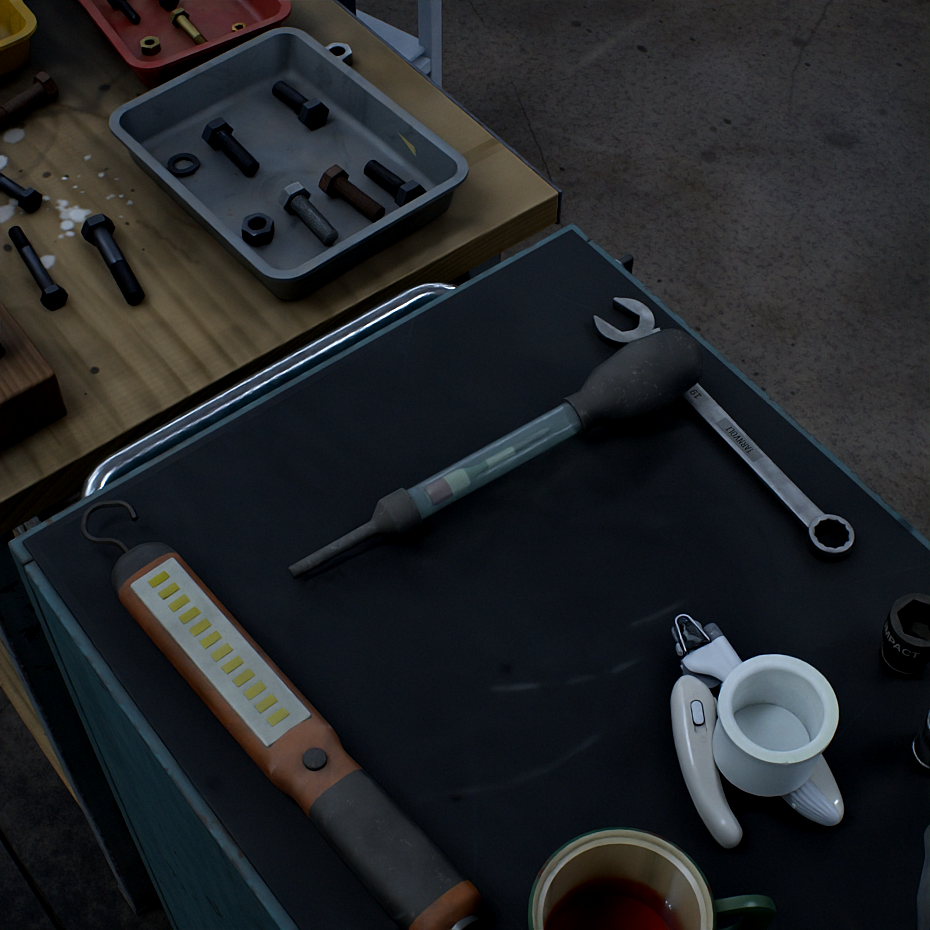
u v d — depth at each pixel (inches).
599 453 38.66
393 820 31.25
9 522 44.09
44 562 36.45
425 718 34.12
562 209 98.98
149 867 51.86
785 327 93.12
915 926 31.23
